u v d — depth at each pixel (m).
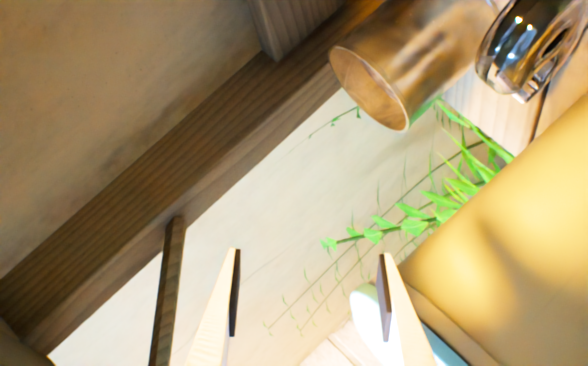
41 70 0.530
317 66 0.648
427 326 0.409
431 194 1.106
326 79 0.662
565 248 0.419
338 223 1.135
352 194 1.099
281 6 0.604
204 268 0.915
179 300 0.924
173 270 0.616
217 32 0.640
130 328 0.880
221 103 0.646
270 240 0.999
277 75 0.649
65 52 0.535
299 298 1.165
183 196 0.621
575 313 0.405
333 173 1.002
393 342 0.267
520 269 0.417
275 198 0.927
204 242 0.871
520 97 0.484
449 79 0.532
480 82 0.618
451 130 1.222
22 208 0.611
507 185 0.449
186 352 1.046
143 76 0.610
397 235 1.389
